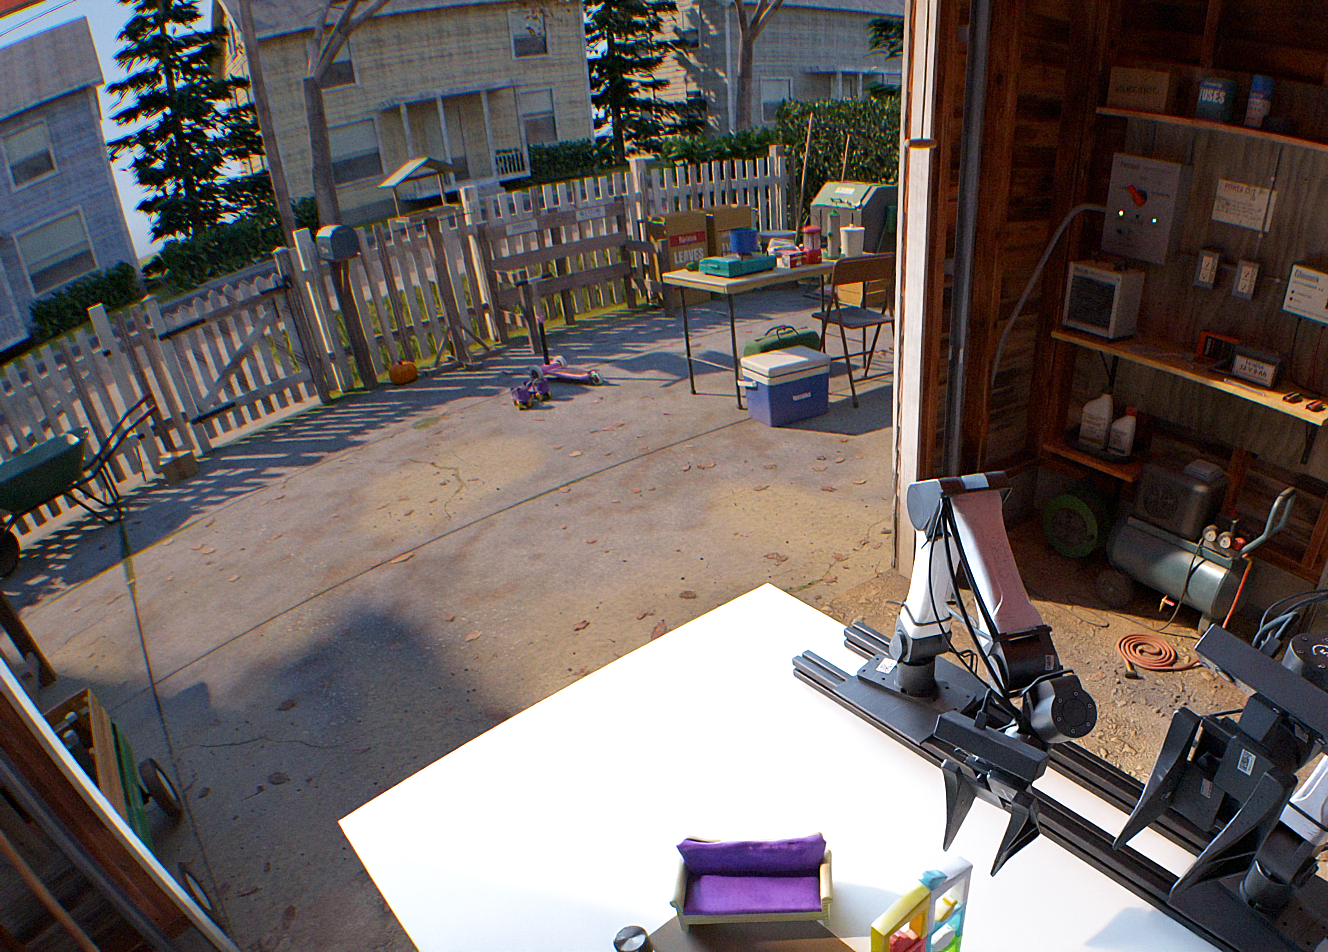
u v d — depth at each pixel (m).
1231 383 2.197
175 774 2.096
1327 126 1.769
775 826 1.161
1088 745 2.383
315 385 4.464
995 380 2.815
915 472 2.637
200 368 3.763
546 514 3.271
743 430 3.963
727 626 1.499
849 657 1.448
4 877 1.036
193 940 1.472
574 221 5.102
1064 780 1.260
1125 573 2.854
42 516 3.362
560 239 5.130
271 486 3.605
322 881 1.869
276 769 2.137
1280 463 2.504
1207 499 2.489
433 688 2.425
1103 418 2.689
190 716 2.290
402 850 1.085
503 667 2.511
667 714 1.317
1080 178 2.347
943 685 1.315
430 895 1.035
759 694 1.363
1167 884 1.085
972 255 2.086
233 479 3.719
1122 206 2.220
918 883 0.854
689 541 3.115
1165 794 0.641
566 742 1.259
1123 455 2.727
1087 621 2.834
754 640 1.471
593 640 2.628
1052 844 1.167
